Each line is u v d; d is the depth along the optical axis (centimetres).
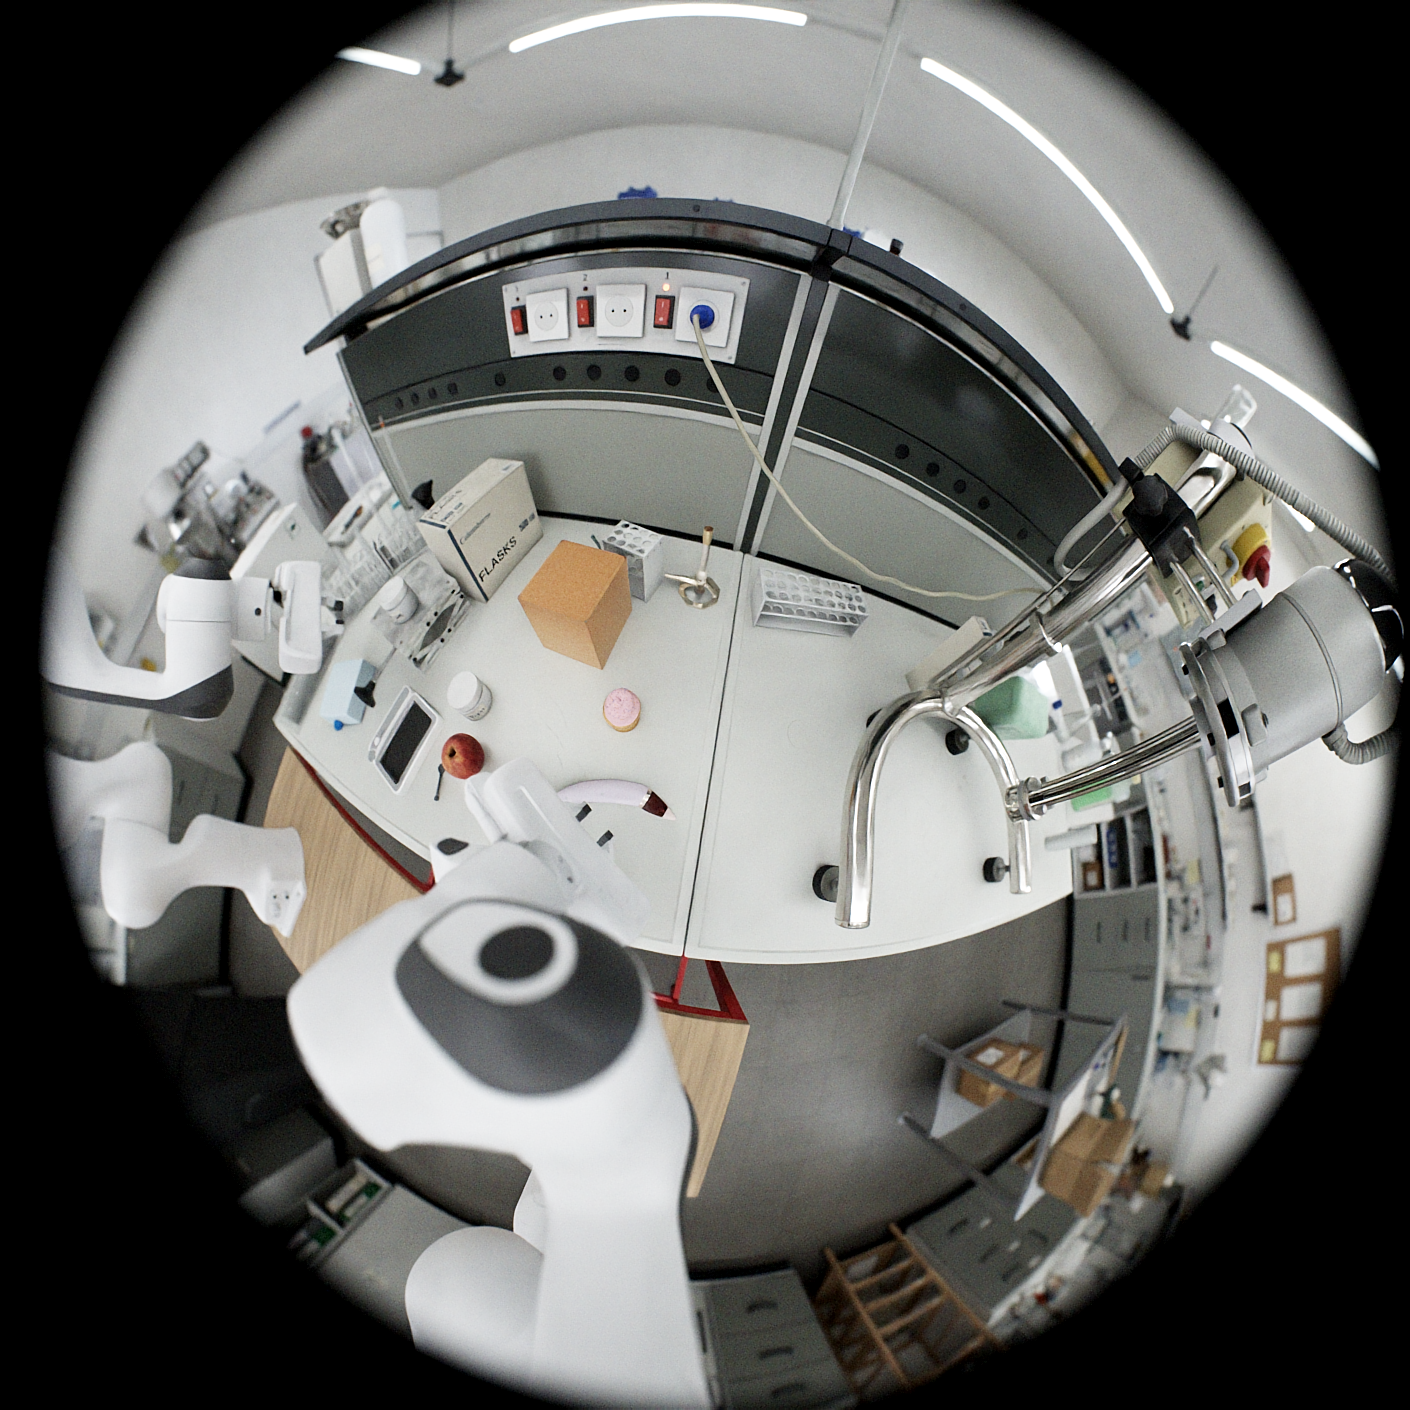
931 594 43.8
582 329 30.6
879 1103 63.4
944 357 26.3
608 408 43.5
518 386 38.0
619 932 19.5
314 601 20.7
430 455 47.5
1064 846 42.0
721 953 34.2
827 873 39.0
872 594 72.7
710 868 39.8
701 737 48.5
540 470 55.1
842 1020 88.8
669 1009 29.5
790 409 41.1
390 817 30.6
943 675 50.7
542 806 24.1
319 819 23.4
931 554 58.3
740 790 45.8
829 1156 47.0
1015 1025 63.1
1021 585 55.4
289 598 15.7
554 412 43.8
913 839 46.0
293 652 16.1
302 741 27.5
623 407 43.4
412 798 33.4
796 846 43.2
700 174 70.2
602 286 24.4
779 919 37.8
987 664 38.5
